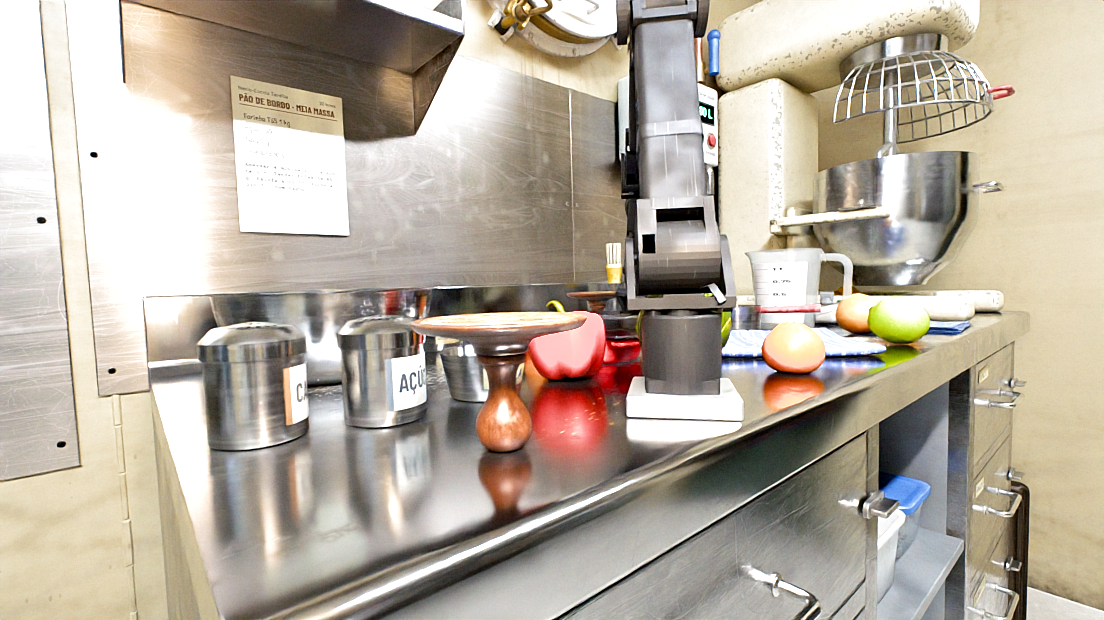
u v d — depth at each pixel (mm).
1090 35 1232
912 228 1041
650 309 380
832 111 1683
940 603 937
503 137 977
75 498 598
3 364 554
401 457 301
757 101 1274
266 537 208
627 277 391
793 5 1184
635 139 665
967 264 1439
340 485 261
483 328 255
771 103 1250
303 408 349
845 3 1101
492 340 279
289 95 726
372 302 496
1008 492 1080
